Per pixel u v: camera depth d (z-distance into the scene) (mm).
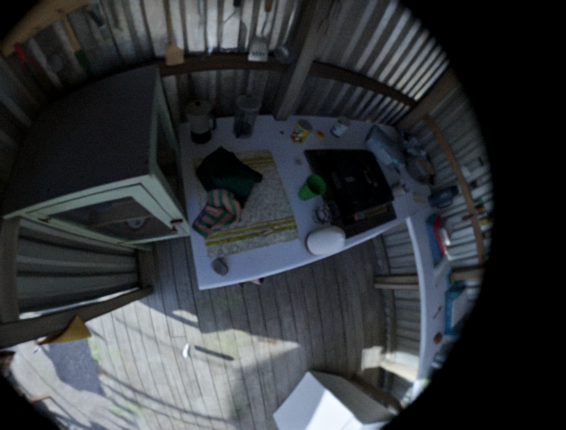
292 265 538
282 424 619
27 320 219
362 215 524
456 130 361
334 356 1042
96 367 942
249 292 1303
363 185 546
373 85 547
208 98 697
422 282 483
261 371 1037
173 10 301
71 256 546
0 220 226
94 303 571
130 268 1124
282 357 1083
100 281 706
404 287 883
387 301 1140
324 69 509
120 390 875
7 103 222
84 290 580
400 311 934
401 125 811
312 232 545
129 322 1166
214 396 934
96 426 564
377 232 580
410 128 758
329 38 403
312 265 1380
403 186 581
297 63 459
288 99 637
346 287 1295
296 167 674
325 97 720
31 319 234
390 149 780
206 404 893
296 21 344
